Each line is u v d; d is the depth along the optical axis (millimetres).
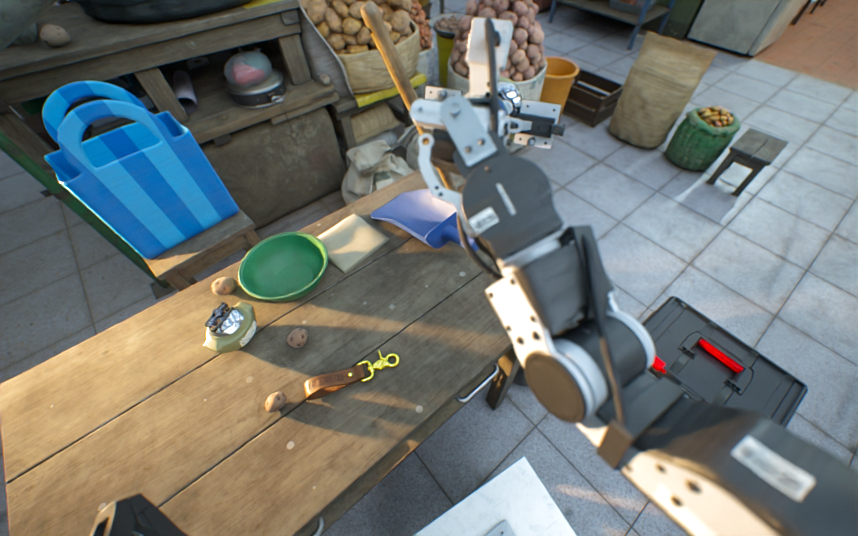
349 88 1695
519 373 1271
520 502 753
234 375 592
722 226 1898
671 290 1648
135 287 1684
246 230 1153
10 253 1822
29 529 466
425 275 717
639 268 1728
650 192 2072
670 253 1785
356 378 575
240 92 1465
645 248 1807
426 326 646
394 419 547
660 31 3474
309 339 632
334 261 732
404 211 827
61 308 1615
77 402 567
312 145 1797
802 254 1774
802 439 187
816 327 1524
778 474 173
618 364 241
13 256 1810
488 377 669
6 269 1758
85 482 499
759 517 163
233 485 495
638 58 2122
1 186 2155
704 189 2084
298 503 482
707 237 1850
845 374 1397
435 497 1157
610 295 273
